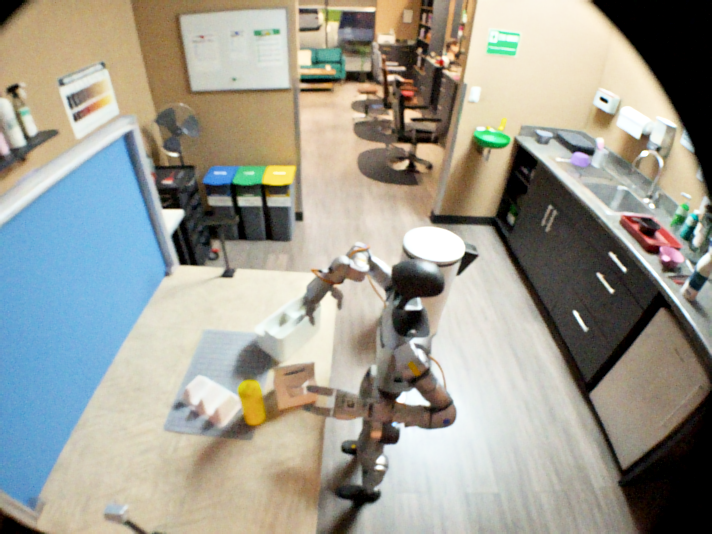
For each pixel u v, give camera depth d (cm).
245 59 264.4
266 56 262.3
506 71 256.3
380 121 549.5
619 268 178.6
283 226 324.3
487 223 350.3
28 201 85.3
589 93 257.8
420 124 433.2
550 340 241.4
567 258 226.3
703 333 122.5
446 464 182.1
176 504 96.7
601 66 241.3
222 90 281.0
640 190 217.9
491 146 264.8
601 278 189.3
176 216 215.2
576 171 236.8
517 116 278.8
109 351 131.8
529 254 275.4
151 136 294.0
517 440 189.6
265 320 136.7
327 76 812.0
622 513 154.8
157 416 117.2
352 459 185.8
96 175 116.6
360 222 358.9
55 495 97.0
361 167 457.3
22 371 91.4
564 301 229.0
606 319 188.2
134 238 143.5
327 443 192.5
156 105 292.1
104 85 221.7
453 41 526.4
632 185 222.3
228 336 142.4
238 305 155.9
